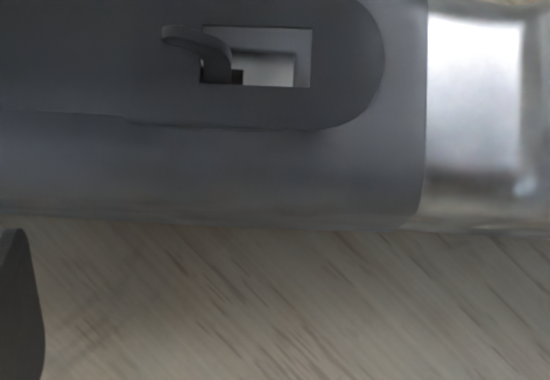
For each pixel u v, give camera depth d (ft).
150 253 0.645
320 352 0.641
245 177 0.524
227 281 0.645
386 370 0.642
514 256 0.657
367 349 0.643
